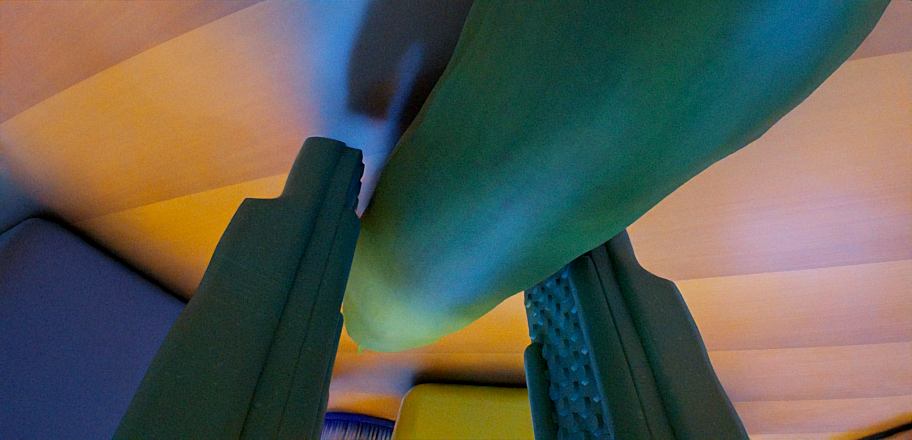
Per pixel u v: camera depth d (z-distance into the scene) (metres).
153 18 0.093
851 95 0.080
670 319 0.072
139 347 0.182
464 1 0.081
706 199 0.108
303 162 0.082
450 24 0.085
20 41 0.103
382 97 0.101
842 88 0.080
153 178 0.139
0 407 0.137
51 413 0.150
